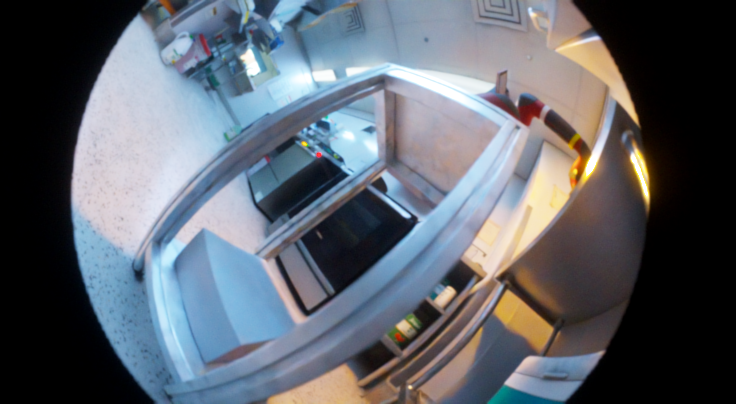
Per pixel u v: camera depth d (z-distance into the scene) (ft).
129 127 0.605
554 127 1.306
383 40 6.660
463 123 0.770
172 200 0.602
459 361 1.602
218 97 9.797
